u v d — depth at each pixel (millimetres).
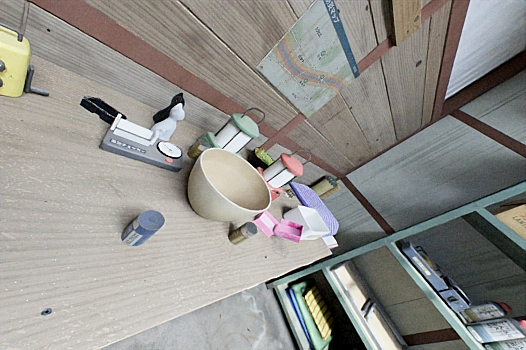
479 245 1094
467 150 1218
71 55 399
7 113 268
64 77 388
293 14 476
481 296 1047
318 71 641
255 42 501
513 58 1142
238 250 395
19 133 262
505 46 1039
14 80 271
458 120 1280
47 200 233
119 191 304
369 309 1149
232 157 438
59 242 215
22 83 282
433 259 1200
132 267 247
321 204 1162
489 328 768
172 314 242
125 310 214
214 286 306
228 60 516
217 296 298
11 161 235
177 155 428
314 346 1137
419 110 1129
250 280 364
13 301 168
